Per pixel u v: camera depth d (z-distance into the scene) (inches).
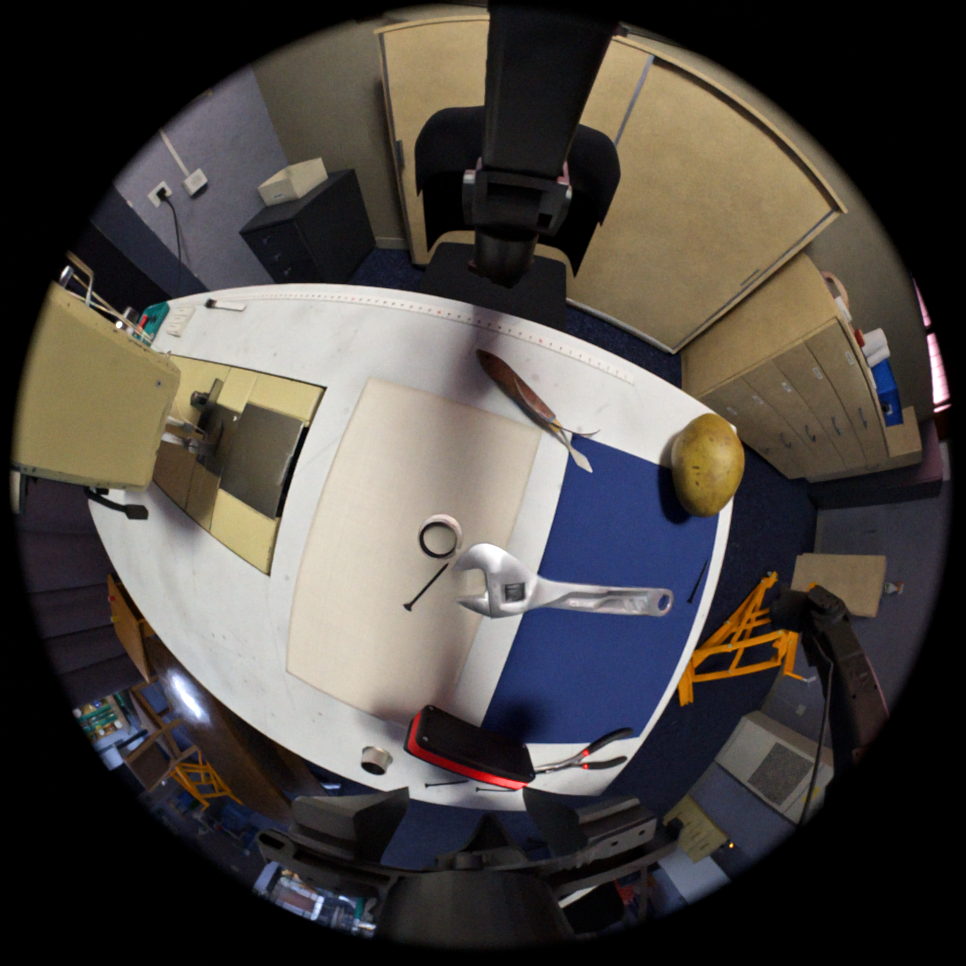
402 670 7.26
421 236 34.16
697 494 6.58
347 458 8.01
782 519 42.96
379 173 24.86
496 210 5.18
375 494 7.94
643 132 8.22
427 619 7.56
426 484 8.07
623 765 6.88
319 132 12.74
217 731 14.54
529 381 8.70
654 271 28.03
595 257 30.61
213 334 8.32
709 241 17.87
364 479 7.97
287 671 6.83
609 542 8.16
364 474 7.99
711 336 34.52
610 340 44.19
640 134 8.68
